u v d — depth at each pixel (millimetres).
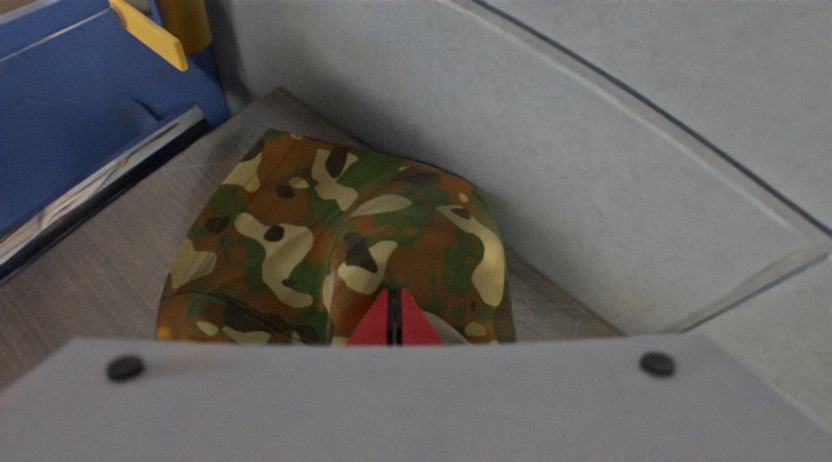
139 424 54
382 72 213
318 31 222
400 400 62
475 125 198
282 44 250
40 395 58
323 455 51
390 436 55
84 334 184
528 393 64
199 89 324
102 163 237
